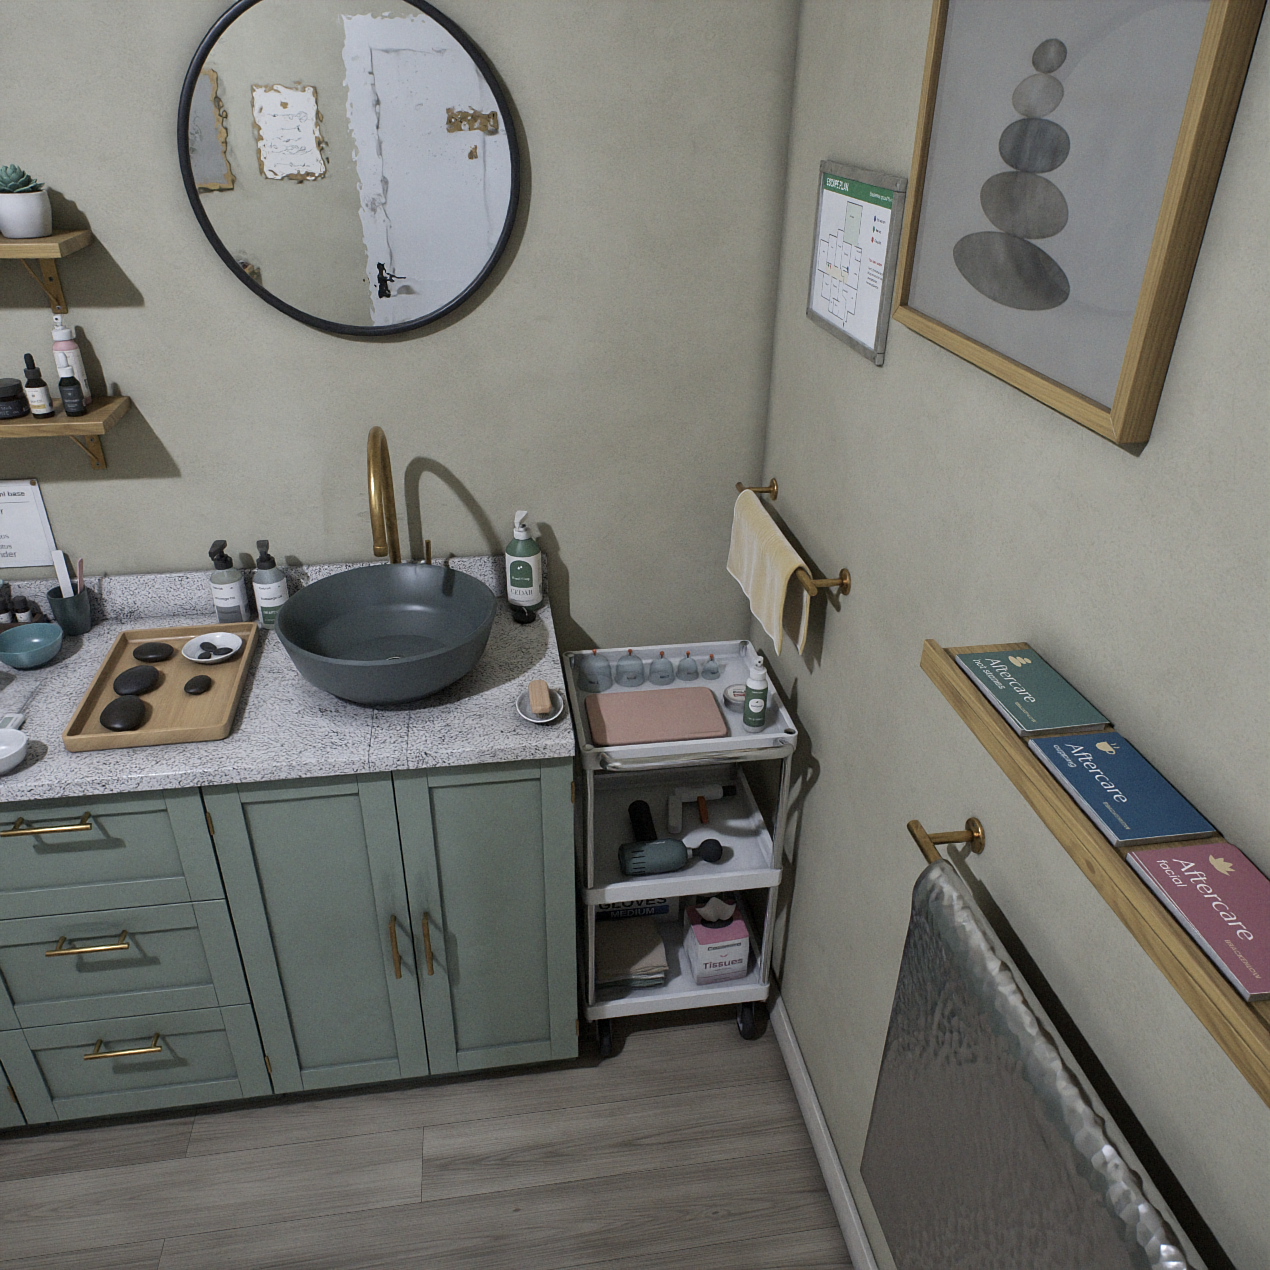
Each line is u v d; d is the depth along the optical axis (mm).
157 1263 1766
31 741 1628
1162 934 714
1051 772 886
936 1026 1167
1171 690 868
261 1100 2048
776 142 1775
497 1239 1810
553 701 1736
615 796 2209
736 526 1957
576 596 2145
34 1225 1821
